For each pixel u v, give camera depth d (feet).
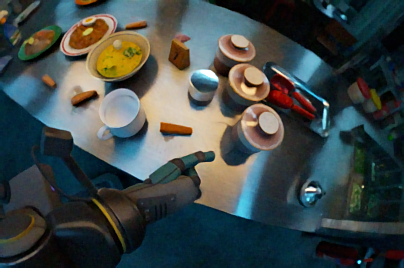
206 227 3.834
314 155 1.531
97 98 1.334
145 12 1.752
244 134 1.143
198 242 3.685
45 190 1.106
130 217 0.376
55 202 1.171
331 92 1.884
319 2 4.395
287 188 1.380
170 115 1.400
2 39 1.289
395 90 4.211
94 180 3.090
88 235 0.273
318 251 3.157
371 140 1.686
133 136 1.299
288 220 1.293
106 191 0.404
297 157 1.487
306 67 1.914
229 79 1.253
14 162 3.161
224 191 1.291
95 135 1.243
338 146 1.636
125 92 1.126
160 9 1.804
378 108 1.719
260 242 3.886
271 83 1.686
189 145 1.354
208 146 1.377
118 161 1.222
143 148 1.286
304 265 3.772
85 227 0.277
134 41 1.388
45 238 0.197
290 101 1.462
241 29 1.895
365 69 5.319
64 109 1.246
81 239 0.261
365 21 4.922
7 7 1.254
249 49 1.381
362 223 0.837
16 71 1.223
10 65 1.220
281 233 4.036
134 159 1.249
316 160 1.519
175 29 1.712
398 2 2.322
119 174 3.615
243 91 1.232
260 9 7.051
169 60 1.551
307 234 4.092
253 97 1.236
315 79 1.880
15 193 0.971
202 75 1.306
